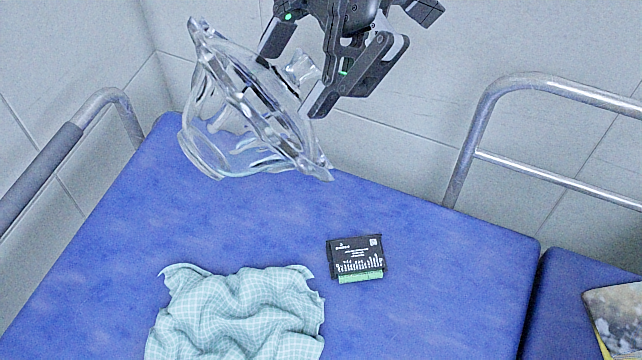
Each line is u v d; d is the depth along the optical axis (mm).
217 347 742
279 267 769
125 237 856
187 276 780
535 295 828
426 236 862
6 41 827
